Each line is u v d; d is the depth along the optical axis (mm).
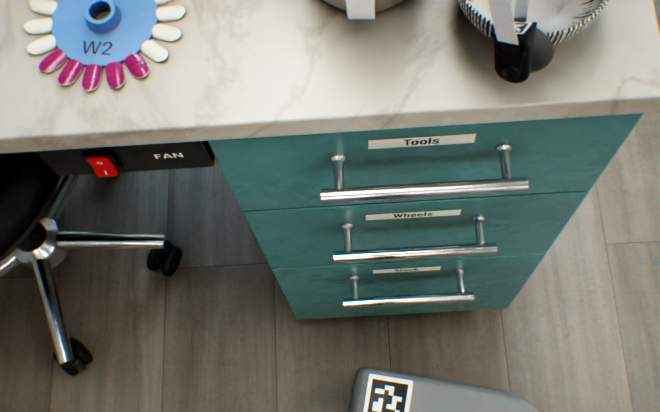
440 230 801
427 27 554
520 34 463
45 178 889
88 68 556
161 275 1303
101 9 572
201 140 561
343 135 577
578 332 1231
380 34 555
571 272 1264
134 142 560
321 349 1247
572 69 537
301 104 540
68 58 564
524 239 842
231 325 1268
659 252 1266
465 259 907
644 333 1225
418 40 551
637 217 1288
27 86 558
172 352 1259
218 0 572
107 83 555
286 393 1227
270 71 550
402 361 1233
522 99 531
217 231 1323
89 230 1338
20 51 568
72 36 566
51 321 1187
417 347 1239
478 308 1162
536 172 662
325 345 1248
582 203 1301
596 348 1222
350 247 761
